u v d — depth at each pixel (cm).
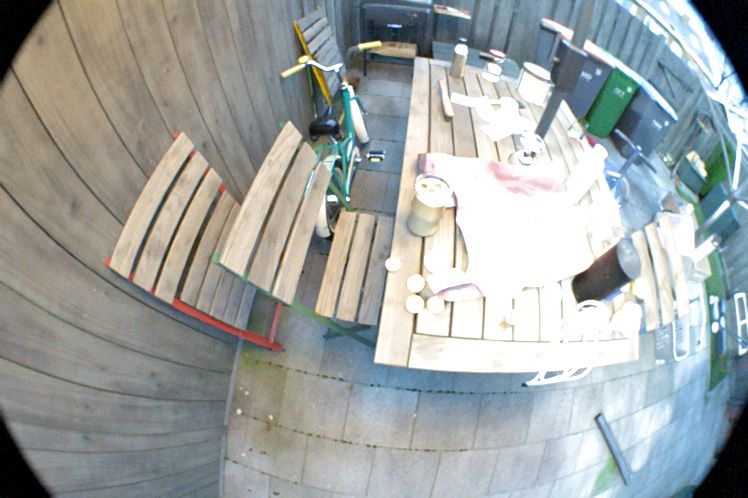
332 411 110.2
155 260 56.6
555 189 60.7
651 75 129.6
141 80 38.7
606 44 143.2
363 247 93.3
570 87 47.9
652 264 77.1
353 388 115.4
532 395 109.6
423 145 78.9
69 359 25.8
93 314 37.1
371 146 181.2
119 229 46.4
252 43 80.4
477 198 67.7
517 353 52.1
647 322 60.2
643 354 108.5
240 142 98.2
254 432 102.9
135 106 40.8
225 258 50.9
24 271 15.1
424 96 92.0
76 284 31.9
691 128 136.3
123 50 27.1
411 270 61.2
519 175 61.6
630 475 58.6
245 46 77.0
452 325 55.7
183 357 75.9
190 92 60.0
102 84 26.5
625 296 56.5
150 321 60.1
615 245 42.4
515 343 53.2
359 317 82.9
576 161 80.2
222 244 81.6
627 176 184.9
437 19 206.1
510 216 66.3
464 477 91.9
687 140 161.1
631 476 57.6
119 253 44.9
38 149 14.7
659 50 88.3
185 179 65.1
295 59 123.0
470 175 67.9
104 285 41.8
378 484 92.5
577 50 37.2
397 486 91.7
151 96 45.3
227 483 86.0
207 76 64.6
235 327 91.1
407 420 108.2
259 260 59.4
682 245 58.1
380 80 224.6
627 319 44.0
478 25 197.7
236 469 91.4
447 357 52.6
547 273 57.6
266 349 122.5
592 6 23.4
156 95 46.7
